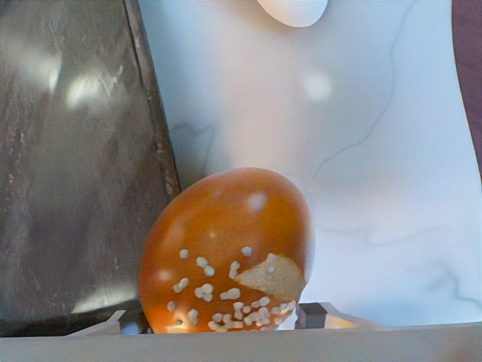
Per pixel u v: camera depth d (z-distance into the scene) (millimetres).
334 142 143
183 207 97
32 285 300
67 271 267
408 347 61
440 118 109
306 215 97
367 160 138
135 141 195
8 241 298
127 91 184
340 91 131
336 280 167
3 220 292
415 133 120
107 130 201
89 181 224
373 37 109
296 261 96
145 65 147
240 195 90
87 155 217
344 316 102
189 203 96
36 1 186
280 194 92
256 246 89
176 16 151
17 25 204
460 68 230
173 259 97
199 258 92
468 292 131
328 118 139
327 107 137
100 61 184
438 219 129
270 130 156
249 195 90
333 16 113
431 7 93
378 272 154
